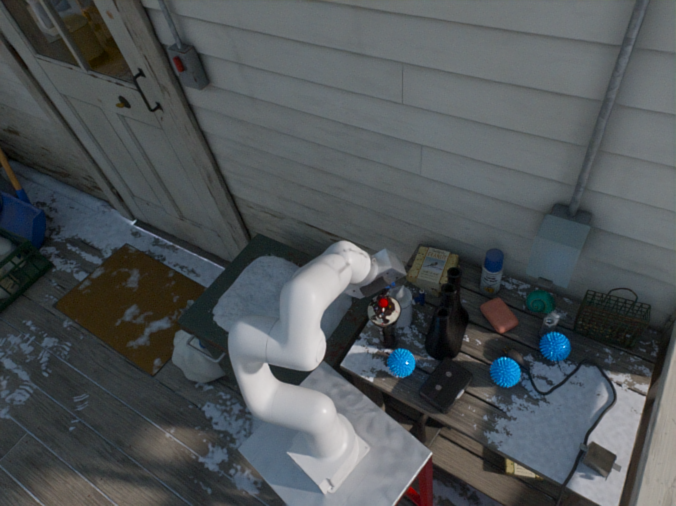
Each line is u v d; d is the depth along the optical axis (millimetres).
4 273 2520
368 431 1167
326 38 1121
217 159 1820
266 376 945
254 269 1709
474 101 1031
